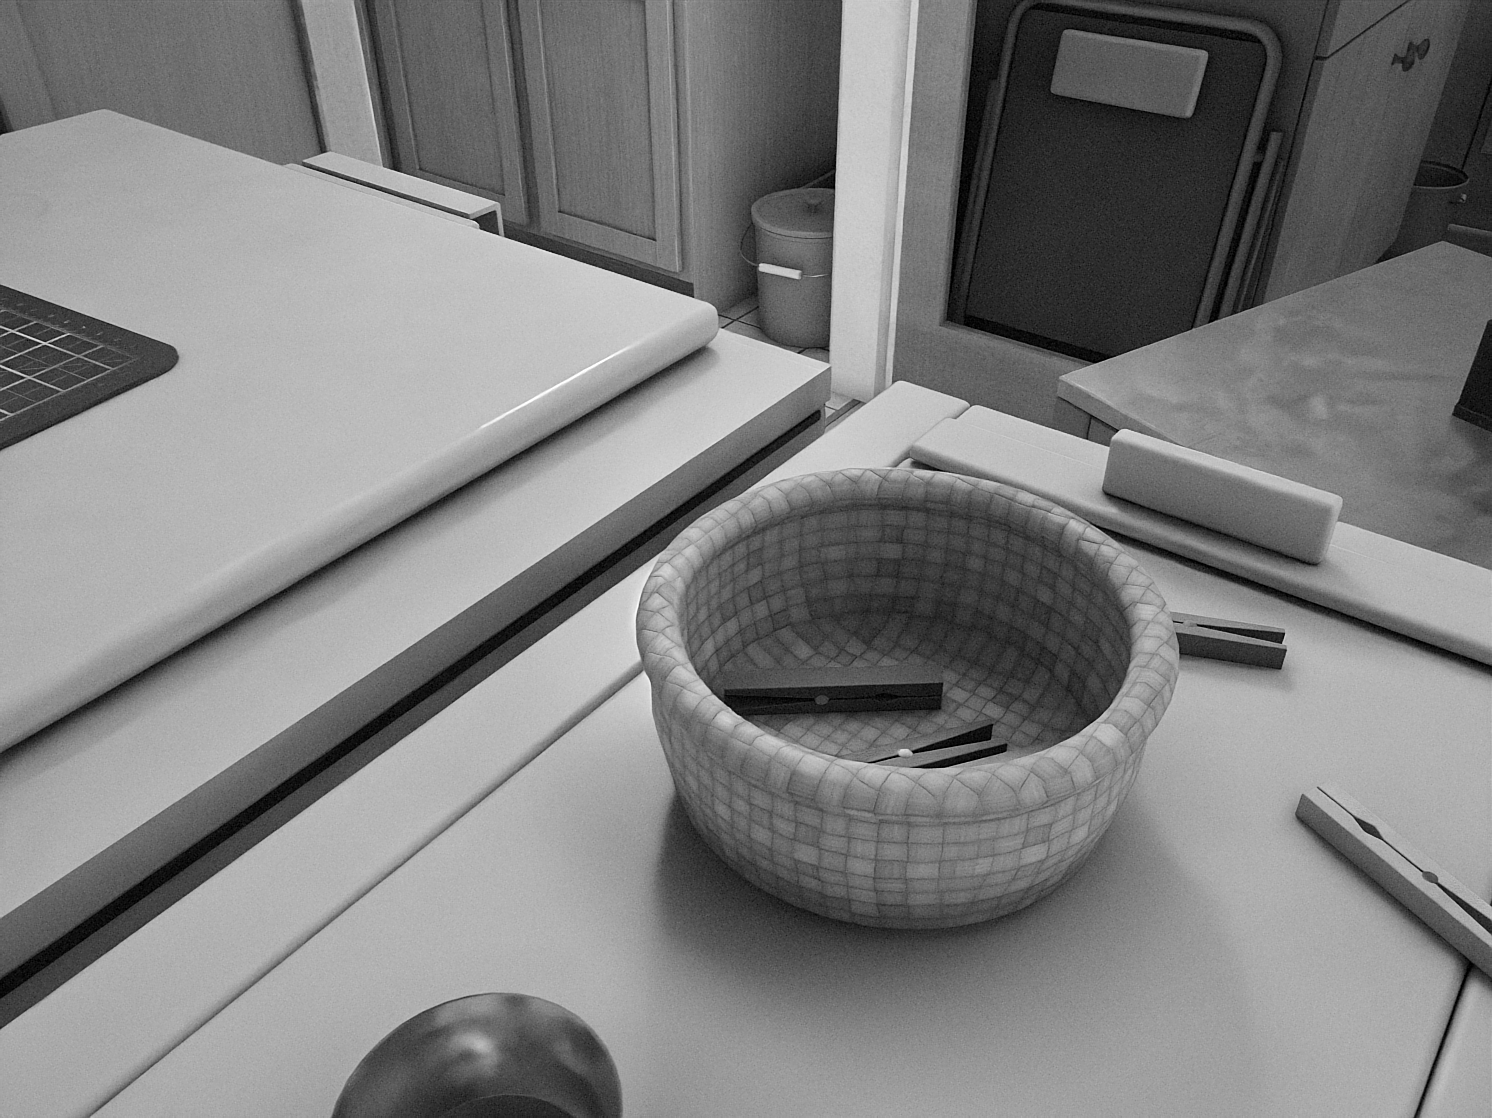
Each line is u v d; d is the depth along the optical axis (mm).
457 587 512
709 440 603
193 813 427
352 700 468
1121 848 400
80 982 364
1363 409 860
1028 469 561
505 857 399
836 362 2520
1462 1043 346
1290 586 498
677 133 2575
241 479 531
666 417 621
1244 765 429
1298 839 403
